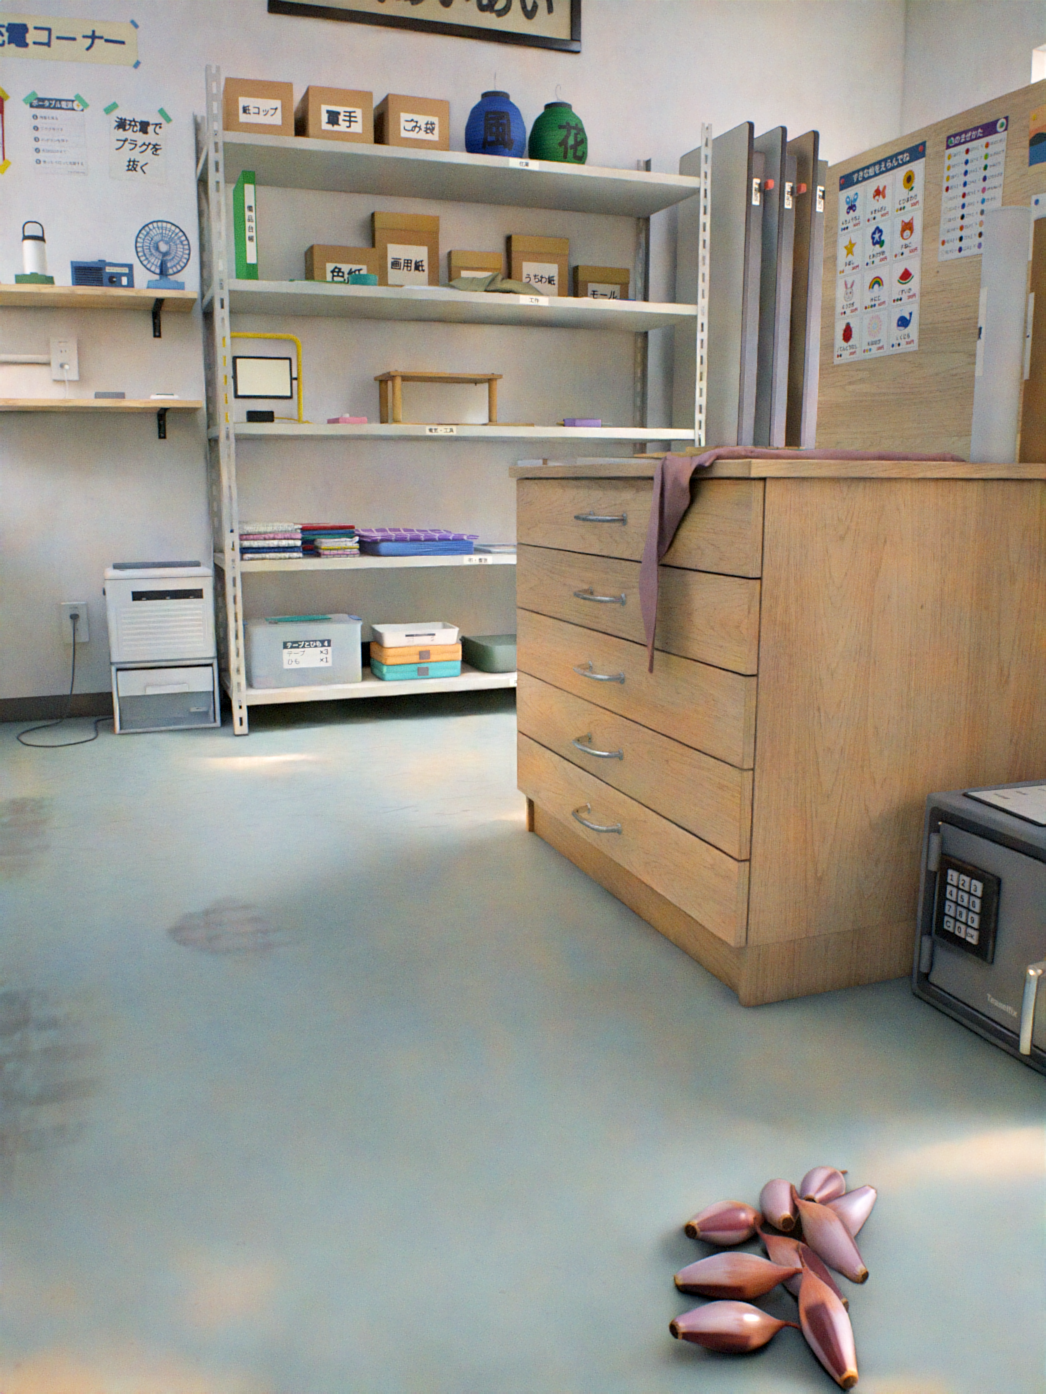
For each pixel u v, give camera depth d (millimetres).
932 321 1998
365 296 3145
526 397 3825
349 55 3426
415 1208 1137
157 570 3238
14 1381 904
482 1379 915
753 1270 989
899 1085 1367
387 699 3788
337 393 3603
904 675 1568
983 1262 1049
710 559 1542
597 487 1873
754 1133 1269
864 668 1541
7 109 3132
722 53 3843
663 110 3807
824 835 1569
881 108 4095
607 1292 1016
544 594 2130
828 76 3998
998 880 1428
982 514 1565
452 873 2118
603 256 3828
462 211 3635
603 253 3826
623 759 1850
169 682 3289
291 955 1750
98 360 3339
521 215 3704
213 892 2017
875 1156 1222
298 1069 1409
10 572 3361
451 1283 1028
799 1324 974
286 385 3299
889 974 1658
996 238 1517
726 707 1529
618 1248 1076
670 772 1697
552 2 3602
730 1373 919
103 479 3405
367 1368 926
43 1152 1226
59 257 3251
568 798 2087
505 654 3582
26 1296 1003
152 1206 1136
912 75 4058
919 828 1627
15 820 2436
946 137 1925
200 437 3482
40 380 3294
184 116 3297
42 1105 1319
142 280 3341
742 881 1536
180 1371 919
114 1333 961
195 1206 1137
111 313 3328
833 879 1589
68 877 2089
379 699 3788
